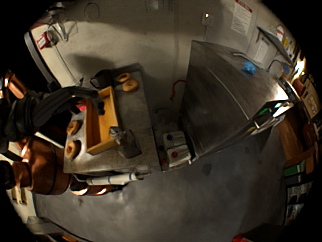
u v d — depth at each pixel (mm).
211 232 644
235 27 268
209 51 317
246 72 223
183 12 252
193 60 478
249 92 210
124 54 447
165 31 364
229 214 727
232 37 355
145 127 364
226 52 317
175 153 685
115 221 796
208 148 584
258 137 1180
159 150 1029
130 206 910
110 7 165
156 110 903
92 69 455
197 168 1091
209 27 326
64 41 203
